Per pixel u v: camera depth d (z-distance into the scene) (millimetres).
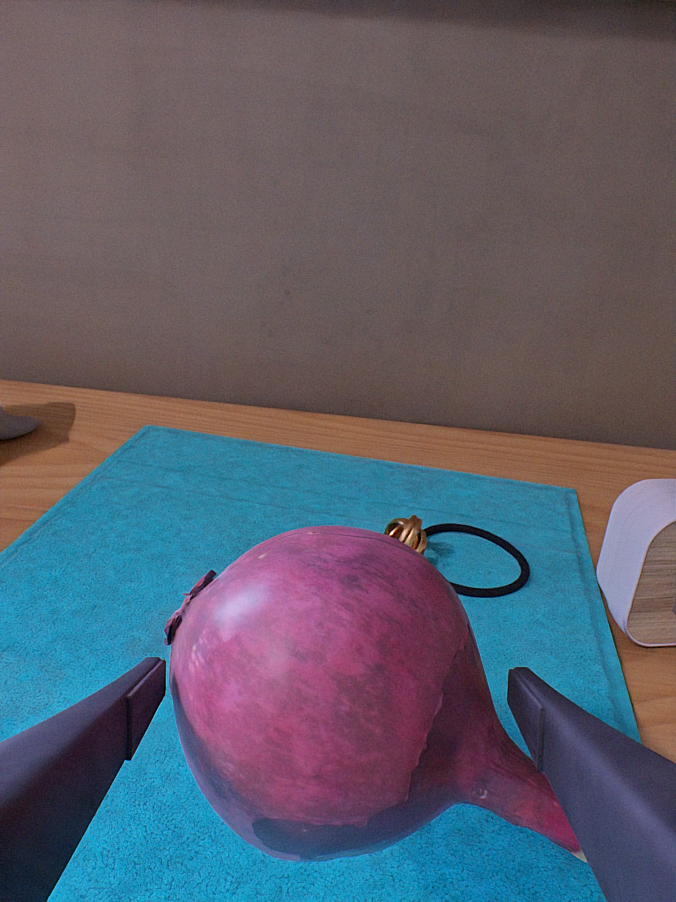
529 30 458
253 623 142
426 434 538
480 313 531
